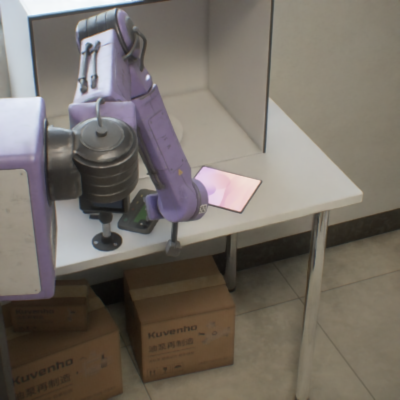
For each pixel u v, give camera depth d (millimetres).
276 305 2886
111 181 1229
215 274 2644
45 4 1881
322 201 2081
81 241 1943
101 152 1208
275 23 2564
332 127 2857
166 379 2610
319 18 2615
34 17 1825
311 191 2115
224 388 2583
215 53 2415
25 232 1186
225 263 2881
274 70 2650
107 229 1913
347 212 3088
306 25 2610
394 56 2803
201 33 2429
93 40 1419
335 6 2615
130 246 1930
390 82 2853
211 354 2611
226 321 2555
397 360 2684
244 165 2207
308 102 2764
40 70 2299
